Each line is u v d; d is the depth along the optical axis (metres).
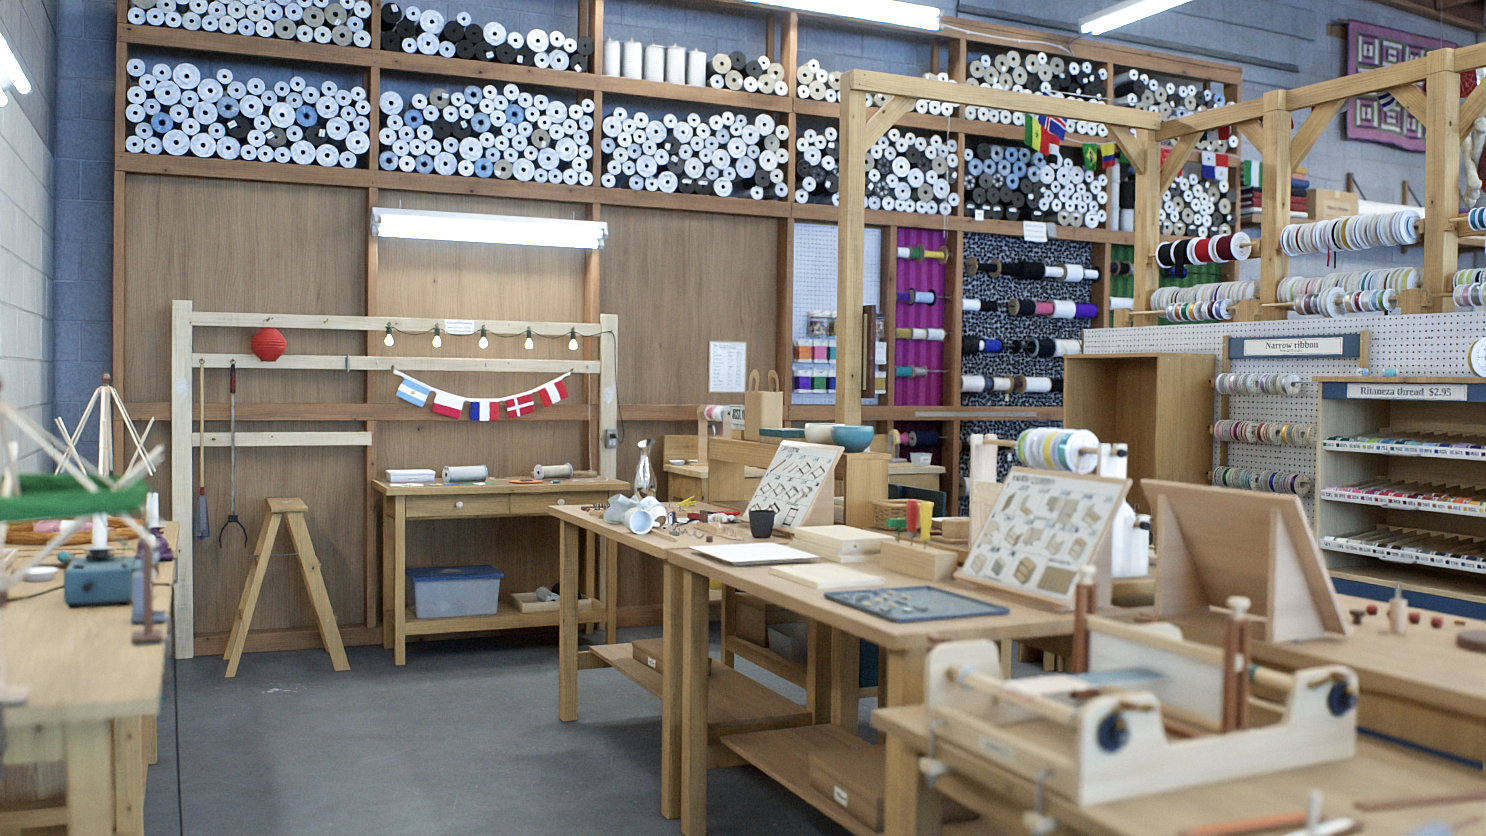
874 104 7.299
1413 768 1.991
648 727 4.800
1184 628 2.624
